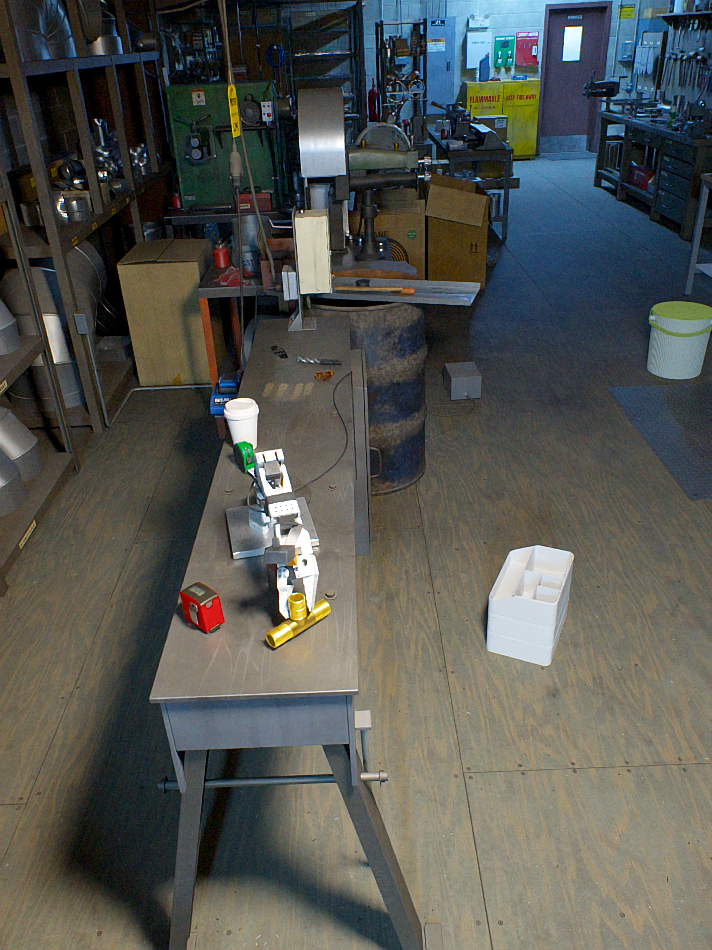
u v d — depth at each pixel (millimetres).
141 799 2126
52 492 3458
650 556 2991
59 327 4086
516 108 11541
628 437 3854
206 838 2014
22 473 3499
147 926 1819
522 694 2401
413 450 3463
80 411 4171
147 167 5537
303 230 2670
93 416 4109
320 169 3664
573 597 2797
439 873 1903
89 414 4103
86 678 2543
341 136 3603
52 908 1867
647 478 3501
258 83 5174
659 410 4095
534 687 2424
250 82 5220
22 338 3426
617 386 4398
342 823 2035
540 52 11600
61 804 2123
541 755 2197
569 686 2422
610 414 4088
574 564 2967
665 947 1728
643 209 8488
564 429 3960
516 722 2305
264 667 1328
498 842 1968
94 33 4727
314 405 2263
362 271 3517
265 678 1306
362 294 3172
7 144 4951
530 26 11430
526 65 11568
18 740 2327
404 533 3200
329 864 1936
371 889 1875
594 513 3270
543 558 2656
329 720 1321
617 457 3681
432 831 2003
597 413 4105
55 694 2486
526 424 4028
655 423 3965
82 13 4745
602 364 4691
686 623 2651
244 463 1906
